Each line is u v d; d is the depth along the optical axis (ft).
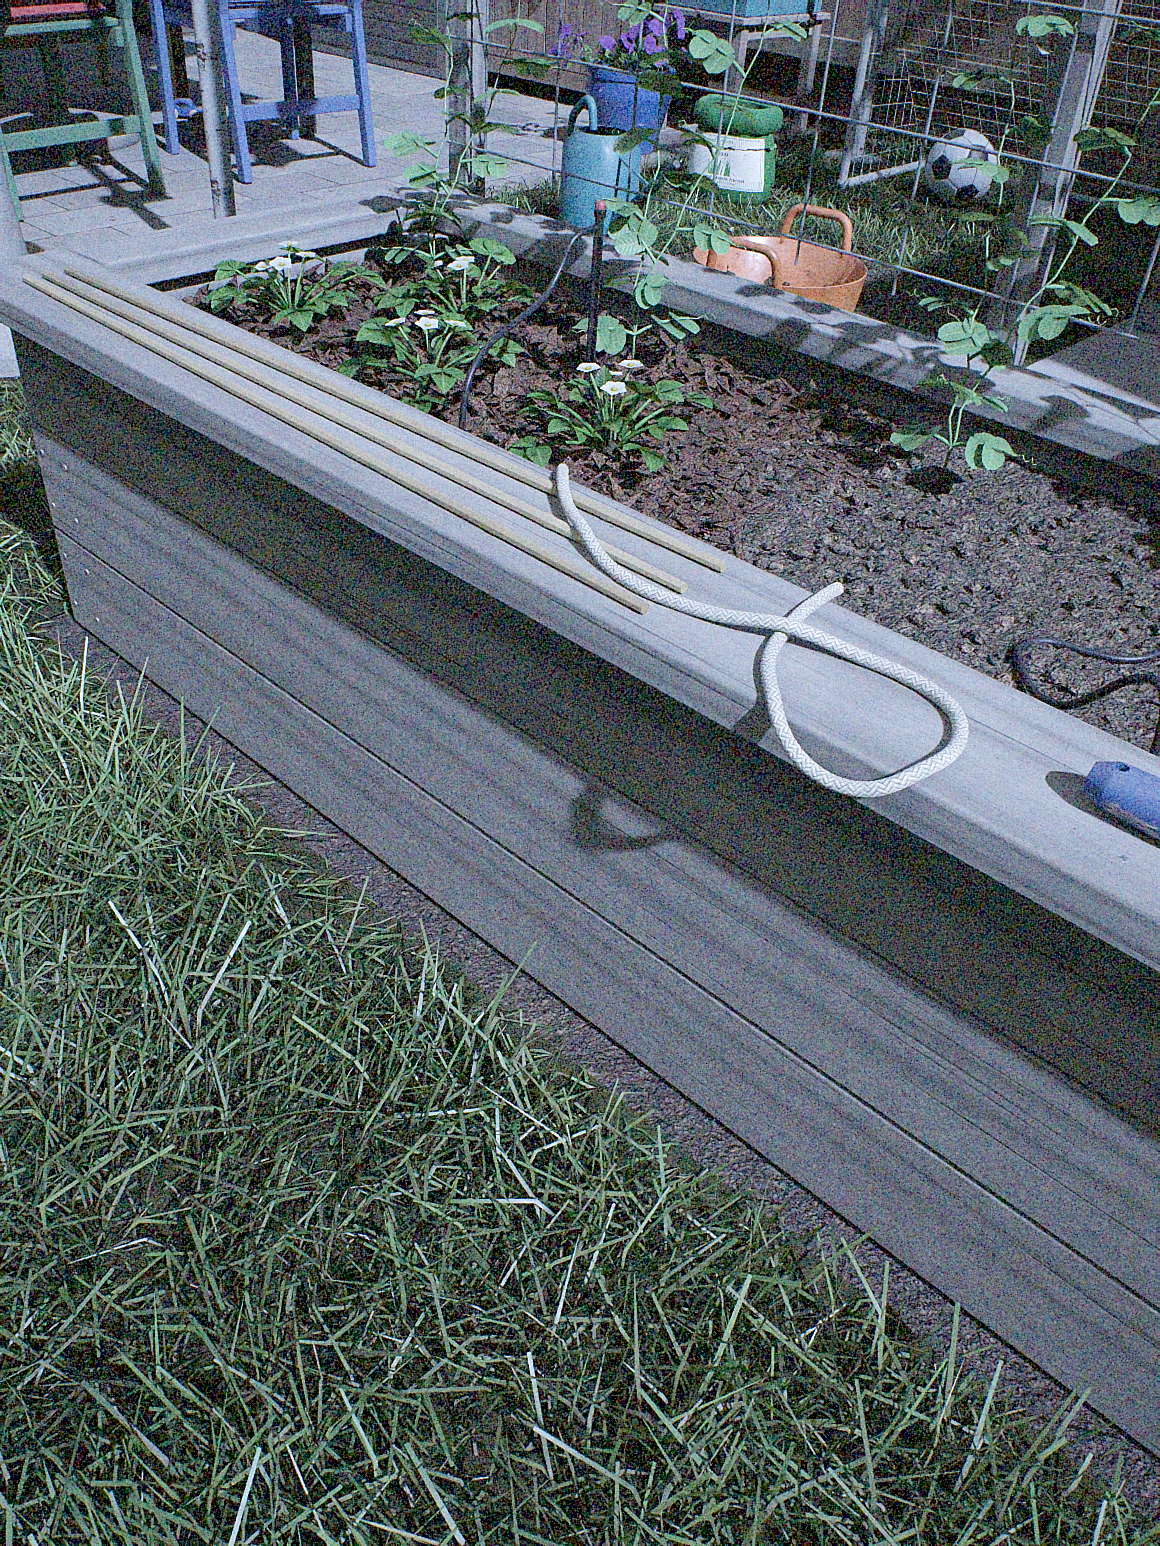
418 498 3.051
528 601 2.810
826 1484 2.683
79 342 3.836
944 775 2.274
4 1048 3.288
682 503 3.593
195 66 16.351
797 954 2.881
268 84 15.505
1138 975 2.235
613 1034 3.613
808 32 13.995
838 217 7.631
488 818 3.584
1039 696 2.887
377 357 4.489
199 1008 3.286
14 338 4.480
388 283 4.971
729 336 4.639
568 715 3.105
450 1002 3.441
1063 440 3.832
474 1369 2.846
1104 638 3.149
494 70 15.873
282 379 3.625
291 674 4.065
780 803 2.704
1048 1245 2.704
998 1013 2.516
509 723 3.321
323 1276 2.993
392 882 4.146
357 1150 3.142
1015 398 3.884
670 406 3.909
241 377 3.622
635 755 2.986
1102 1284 2.636
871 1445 2.623
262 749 4.477
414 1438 2.554
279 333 4.523
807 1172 3.227
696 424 4.134
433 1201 3.188
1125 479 3.818
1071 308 3.416
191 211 10.556
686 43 14.994
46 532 5.858
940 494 3.777
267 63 16.790
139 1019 3.526
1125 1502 2.661
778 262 6.929
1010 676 3.014
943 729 2.391
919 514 3.707
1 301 4.116
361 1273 2.919
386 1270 3.029
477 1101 3.362
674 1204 2.900
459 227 5.046
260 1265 2.844
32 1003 3.360
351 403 3.507
